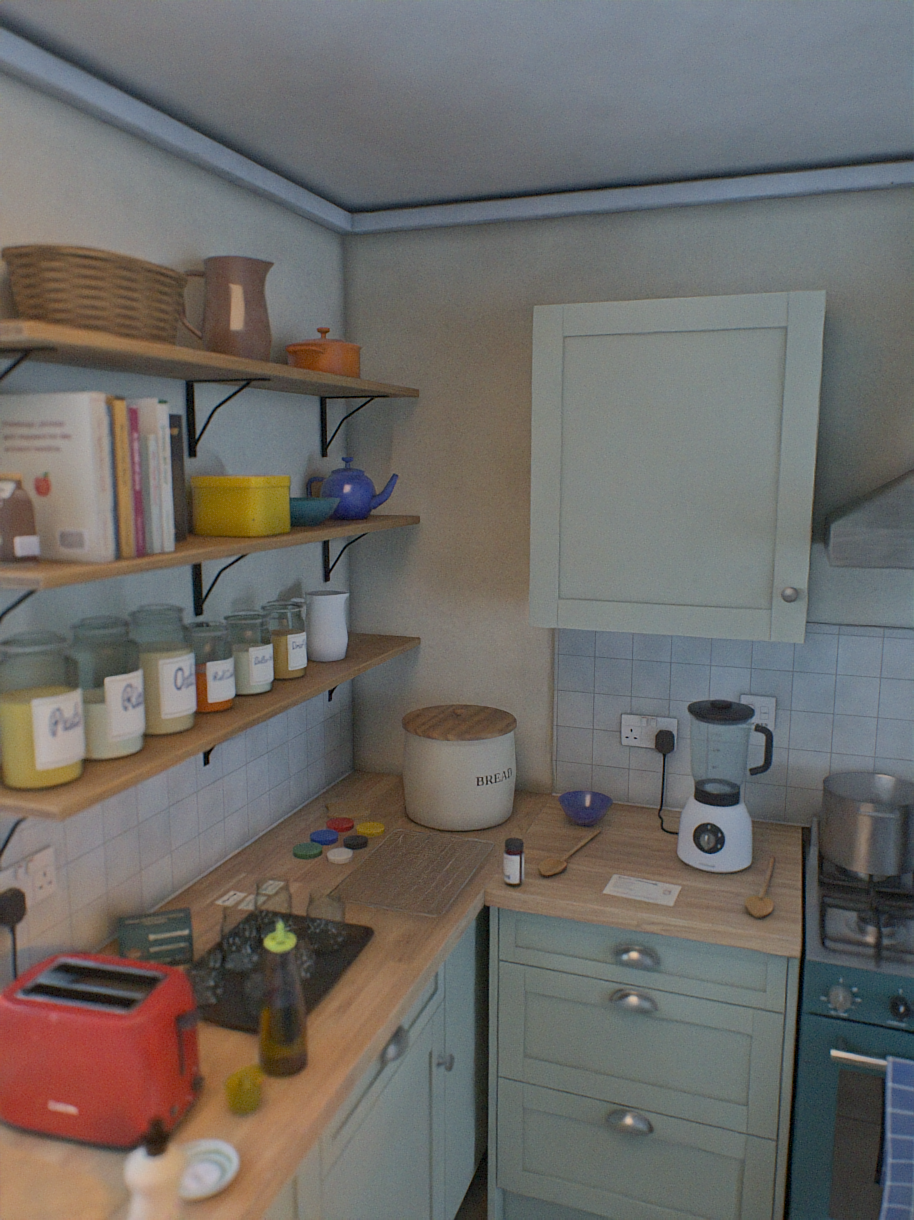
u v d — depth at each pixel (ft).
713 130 6.386
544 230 7.986
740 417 6.703
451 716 8.204
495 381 8.323
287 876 7.006
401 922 6.316
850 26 4.837
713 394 6.742
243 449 7.264
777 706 7.881
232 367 5.653
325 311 8.369
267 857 7.336
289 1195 4.590
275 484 6.428
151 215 6.111
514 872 6.793
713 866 7.012
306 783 8.455
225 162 6.561
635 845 7.564
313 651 7.691
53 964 4.608
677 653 8.100
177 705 5.671
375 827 7.818
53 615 5.494
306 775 8.446
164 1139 3.597
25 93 5.093
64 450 4.737
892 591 7.478
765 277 7.456
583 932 6.774
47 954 5.557
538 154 6.896
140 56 5.203
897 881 7.144
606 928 6.682
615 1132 6.921
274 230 7.509
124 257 4.809
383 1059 5.521
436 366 8.487
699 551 6.936
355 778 9.130
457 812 7.769
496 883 6.892
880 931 6.133
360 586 9.071
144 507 5.205
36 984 4.460
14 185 5.057
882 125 6.288
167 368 5.625
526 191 7.864
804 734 7.840
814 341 6.444
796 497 6.630
